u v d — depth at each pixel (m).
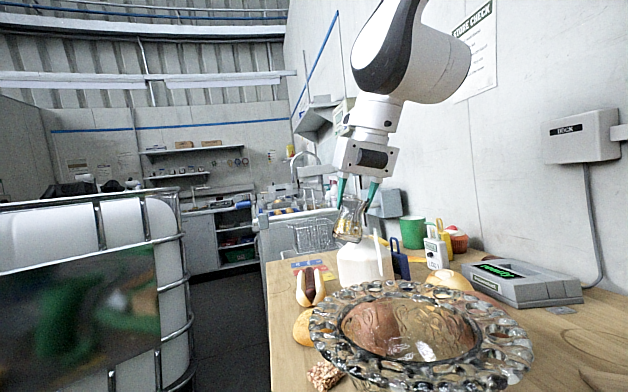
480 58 0.798
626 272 0.583
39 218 1.198
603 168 0.584
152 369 1.322
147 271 1.281
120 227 1.273
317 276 0.667
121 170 4.122
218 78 3.320
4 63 4.005
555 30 0.637
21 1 4.031
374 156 0.541
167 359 1.353
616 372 0.404
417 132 1.102
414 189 1.171
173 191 1.382
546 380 0.388
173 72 4.271
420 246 0.925
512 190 0.751
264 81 3.407
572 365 0.412
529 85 0.687
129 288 1.251
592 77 0.586
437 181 1.021
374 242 0.612
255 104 4.392
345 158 0.540
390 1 0.390
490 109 0.783
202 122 4.277
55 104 4.088
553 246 0.684
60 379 1.163
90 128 4.073
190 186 4.154
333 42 1.956
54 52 4.072
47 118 4.009
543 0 0.657
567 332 0.478
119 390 1.271
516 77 0.713
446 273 0.561
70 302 1.170
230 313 2.710
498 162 0.777
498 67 0.754
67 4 4.094
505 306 0.553
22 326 1.118
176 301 1.392
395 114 0.525
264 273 1.785
